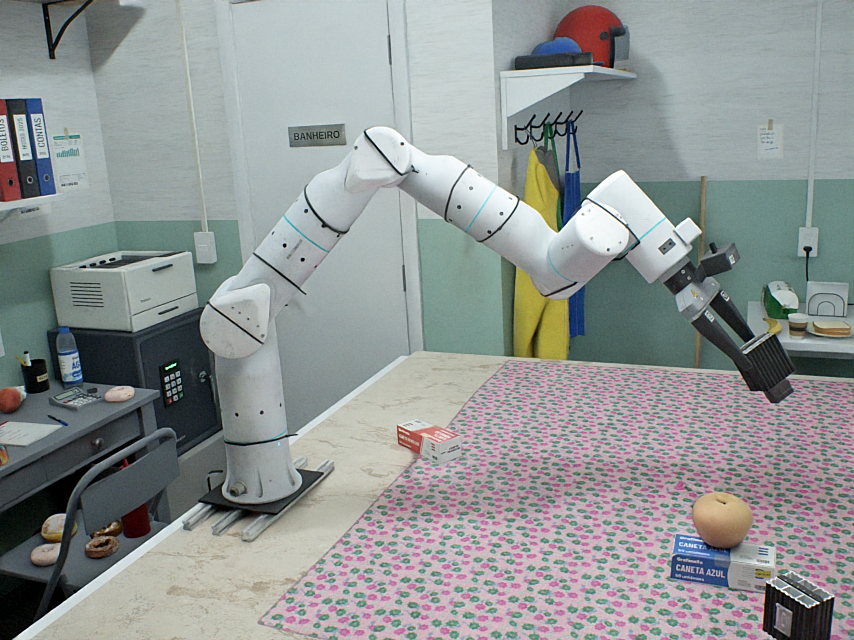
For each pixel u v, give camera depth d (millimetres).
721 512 1212
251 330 1399
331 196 1369
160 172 2974
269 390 1514
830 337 2802
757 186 3249
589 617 1173
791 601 1009
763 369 1358
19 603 2753
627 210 1378
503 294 2602
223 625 1205
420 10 2447
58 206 2859
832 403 1917
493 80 2418
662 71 3274
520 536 1410
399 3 2446
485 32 2390
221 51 2723
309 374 2947
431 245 2635
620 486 1571
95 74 2974
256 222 2865
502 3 2461
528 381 2206
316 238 1385
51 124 2810
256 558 1389
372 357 2826
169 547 1440
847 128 3070
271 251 1390
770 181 3225
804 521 1396
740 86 3177
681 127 3302
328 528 1479
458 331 2678
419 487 1619
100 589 1317
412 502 1558
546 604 1211
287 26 2624
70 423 2373
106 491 2006
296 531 1474
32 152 2428
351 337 2837
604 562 1313
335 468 1732
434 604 1228
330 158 2688
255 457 1527
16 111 2365
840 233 3175
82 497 1943
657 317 3542
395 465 1730
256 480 1538
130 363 2689
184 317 2901
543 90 2422
